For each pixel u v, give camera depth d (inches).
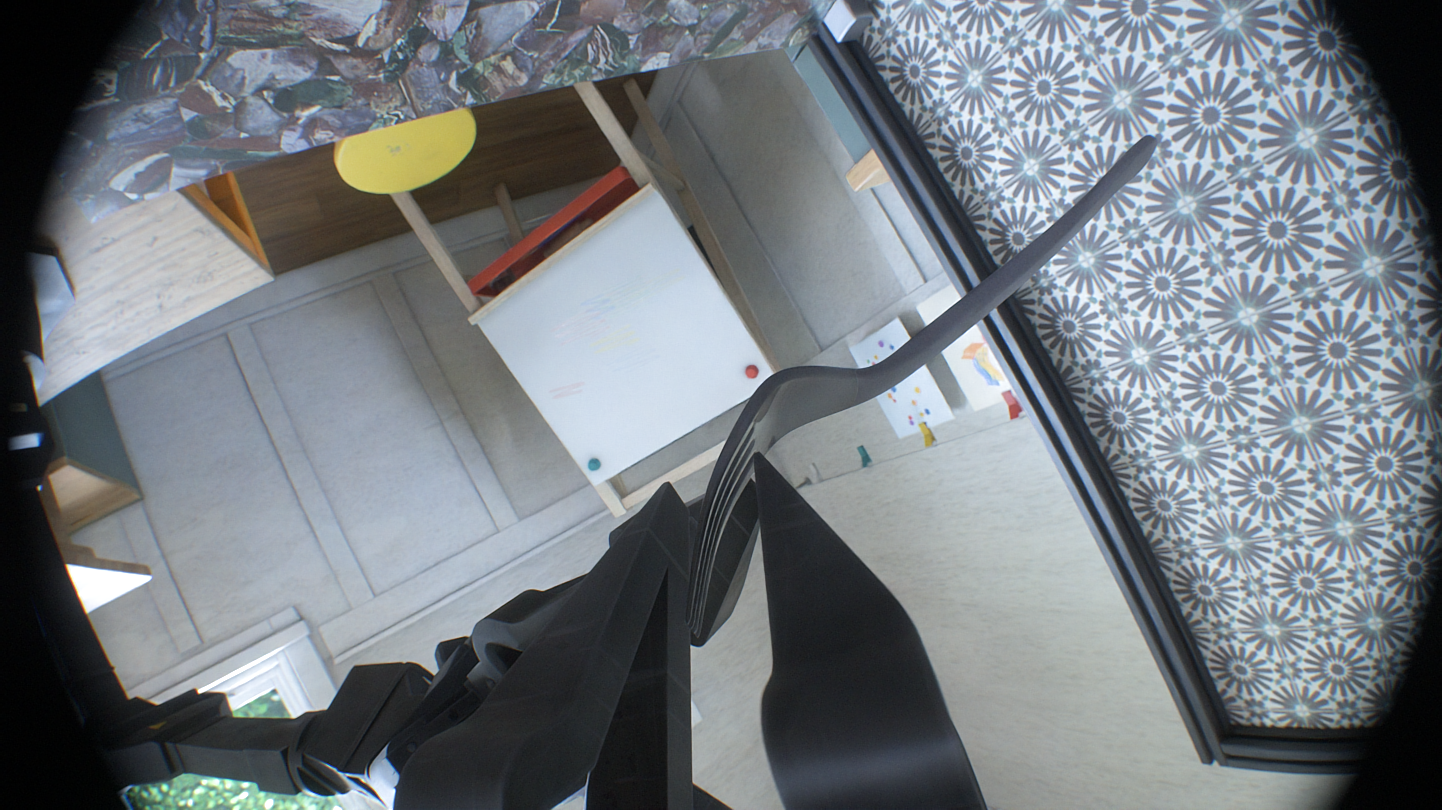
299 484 62.64
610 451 60.81
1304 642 17.38
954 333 5.82
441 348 72.71
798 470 83.98
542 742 3.18
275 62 11.72
